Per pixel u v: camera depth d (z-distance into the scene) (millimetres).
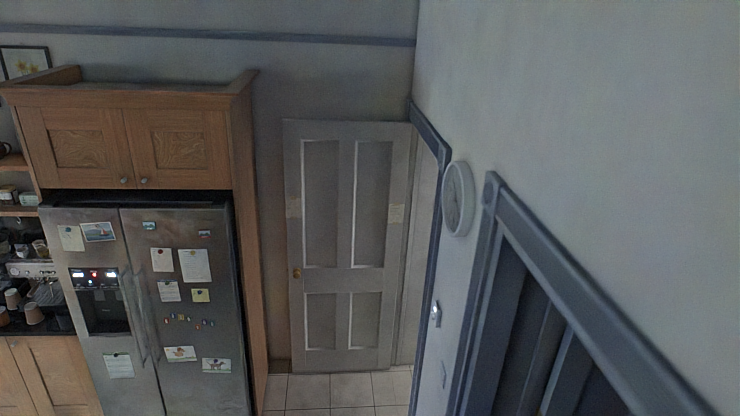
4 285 2728
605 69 824
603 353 792
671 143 663
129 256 2275
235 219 2442
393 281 3184
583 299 856
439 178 1971
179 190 2356
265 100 2686
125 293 2288
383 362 3530
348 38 2548
